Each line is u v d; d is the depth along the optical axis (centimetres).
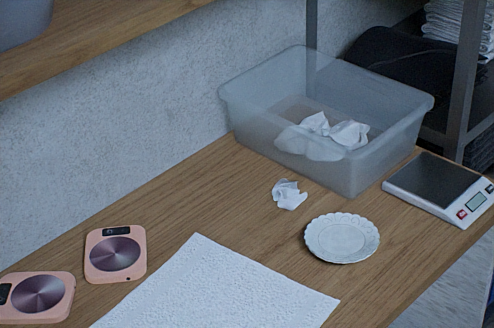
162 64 148.2
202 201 152.1
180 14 109.1
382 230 143.3
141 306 130.3
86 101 138.1
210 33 154.4
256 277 134.5
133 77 144.1
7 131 128.4
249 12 160.4
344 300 130.0
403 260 136.9
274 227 145.2
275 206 150.0
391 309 128.0
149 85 147.9
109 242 141.2
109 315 128.9
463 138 162.1
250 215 148.2
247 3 158.9
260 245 141.5
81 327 127.8
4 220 135.3
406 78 168.9
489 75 180.8
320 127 165.2
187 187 155.8
